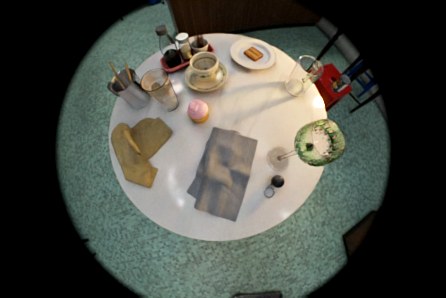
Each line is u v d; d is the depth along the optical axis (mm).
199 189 342
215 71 358
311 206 1032
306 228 992
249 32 1468
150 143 369
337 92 743
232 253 956
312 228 990
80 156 1118
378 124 1210
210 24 1202
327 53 1427
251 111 394
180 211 333
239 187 346
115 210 1015
